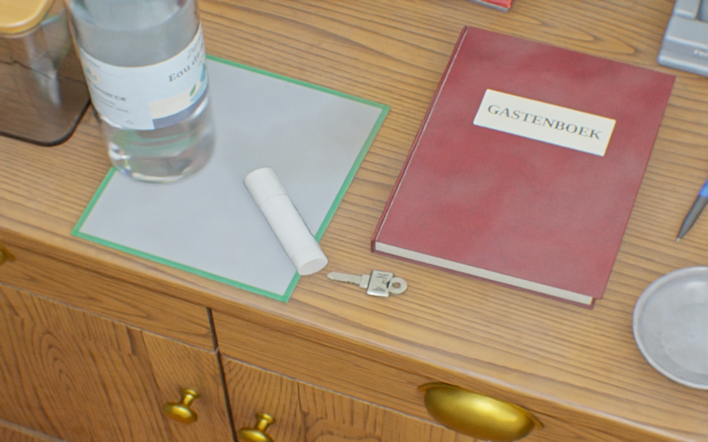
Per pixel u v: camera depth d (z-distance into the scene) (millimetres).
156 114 1208
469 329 1243
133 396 1654
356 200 1304
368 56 1379
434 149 1303
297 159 1322
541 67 1346
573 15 1403
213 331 1413
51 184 1312
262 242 1281
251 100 1352
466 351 1233
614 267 1271
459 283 1264
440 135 1310
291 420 1528
